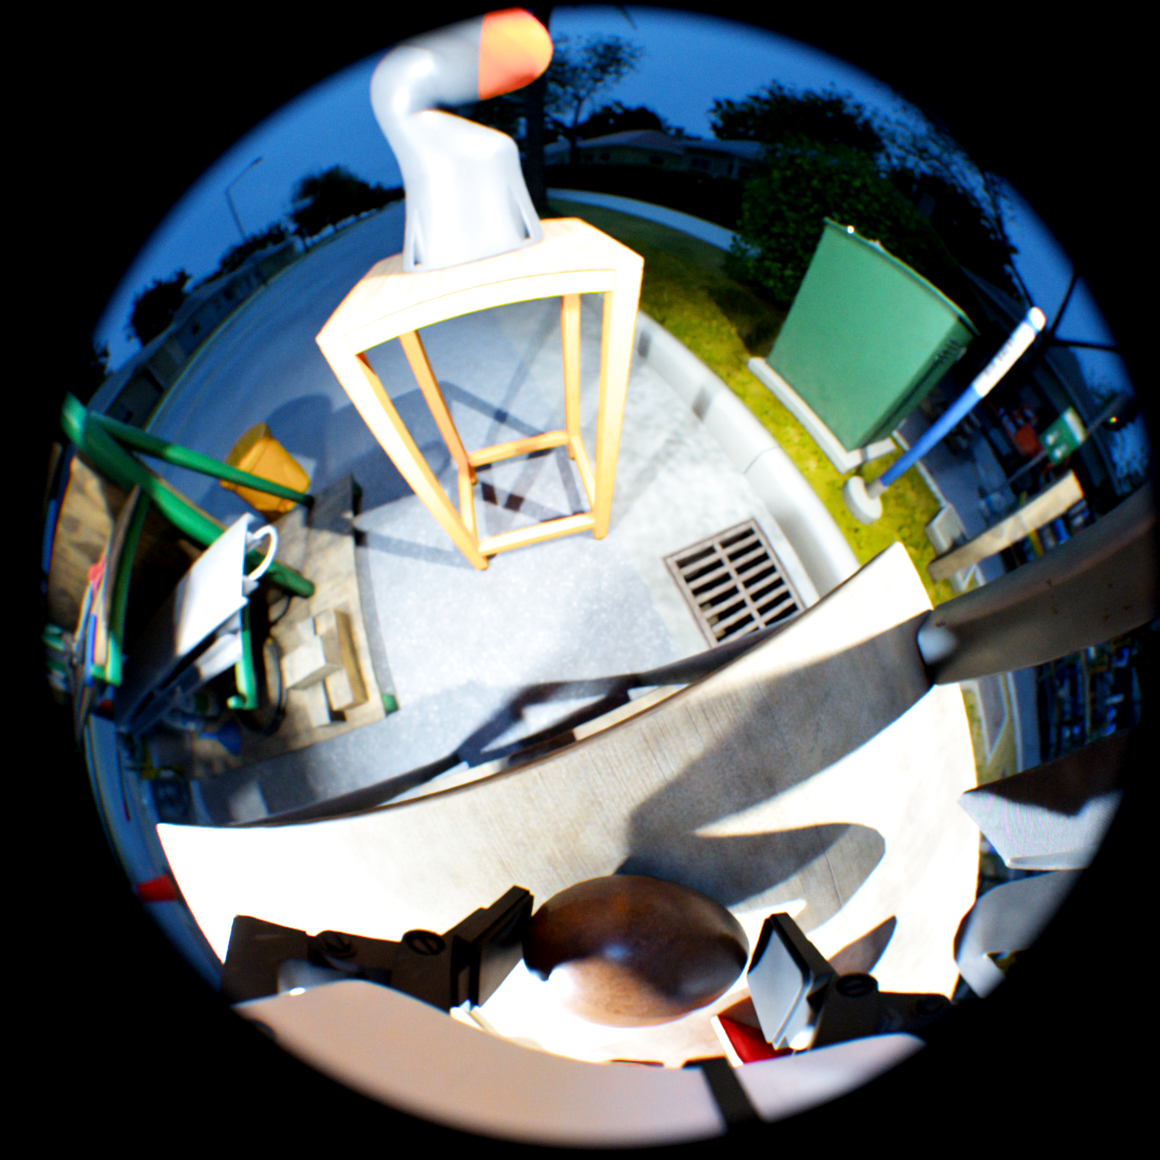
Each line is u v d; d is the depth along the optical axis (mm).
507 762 622
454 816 94
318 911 58
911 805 92
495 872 86
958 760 98
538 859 90
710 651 405
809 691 116
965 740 102
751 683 117
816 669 120
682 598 1034
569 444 1109
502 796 98
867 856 84
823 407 1067
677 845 94
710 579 1065
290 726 693
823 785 101
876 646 124
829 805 97
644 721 112
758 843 93
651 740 109
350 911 64
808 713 113
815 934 69
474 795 98
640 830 96
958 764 97
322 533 944
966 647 90
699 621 1011
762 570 1122
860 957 52
